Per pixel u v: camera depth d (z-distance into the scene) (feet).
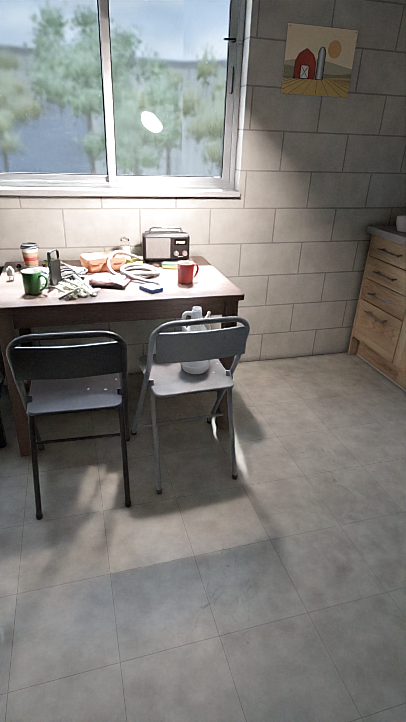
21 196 7.503
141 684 4.184
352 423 8.152
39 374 5.039
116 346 5.123
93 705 4.020
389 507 6.316
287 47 7.605
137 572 5.232
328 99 8.169
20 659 4.342
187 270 6.933
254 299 9.558
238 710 4.027
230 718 3.970
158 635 4.591
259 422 8.066
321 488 6.604
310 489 6.576
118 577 5.165
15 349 4.876
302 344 10.424
